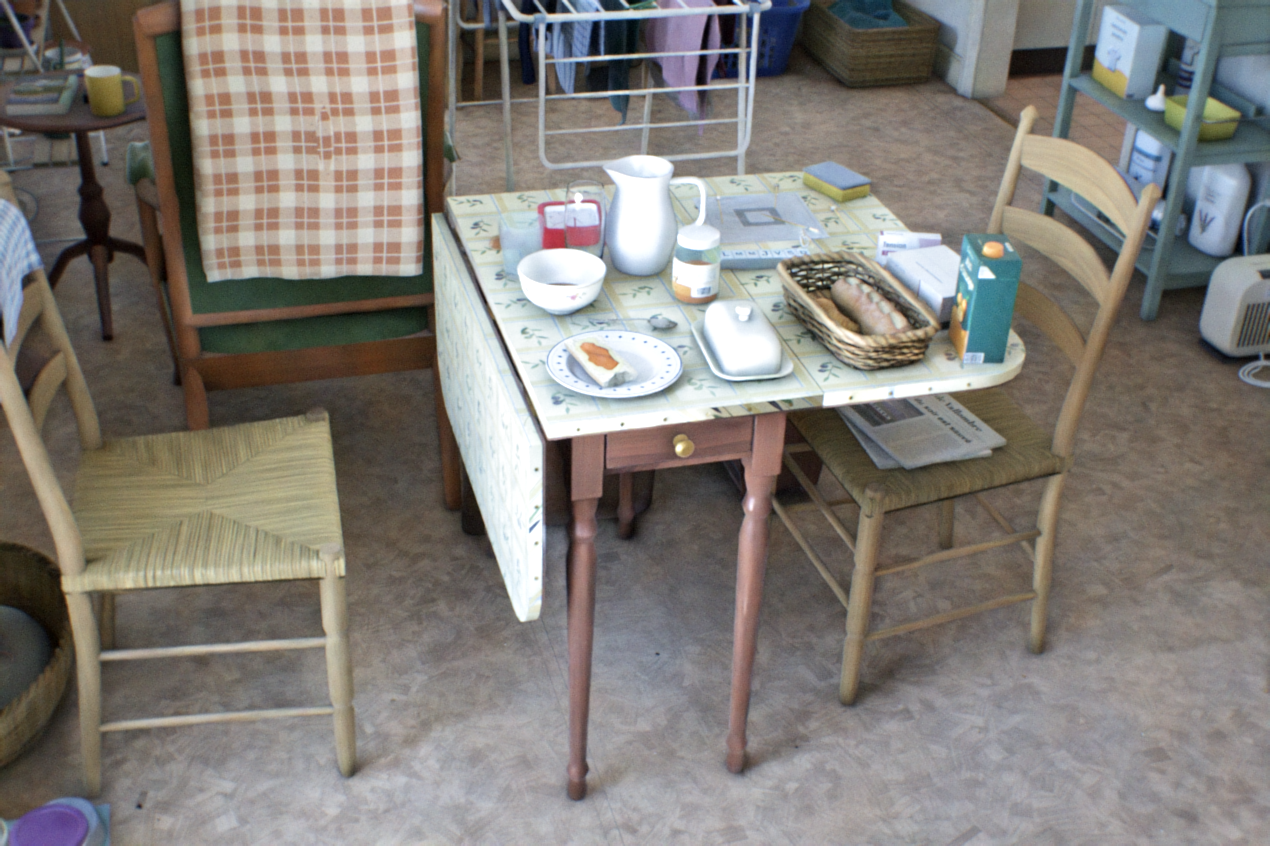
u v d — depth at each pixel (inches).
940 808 100.59
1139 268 161.58
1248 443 141.10
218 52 102.69
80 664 93.37
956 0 220.97
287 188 107.97
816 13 234.05
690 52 125.33
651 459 87.31
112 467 99.86
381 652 112.05
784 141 202.70
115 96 140.61
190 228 114.74
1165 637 116.56
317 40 103.81
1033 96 221.10
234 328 120.18
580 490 87.07
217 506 97.21
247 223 108.46
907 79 224.93
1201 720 108.74
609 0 144.97
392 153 108.52
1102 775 103.71
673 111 211.04
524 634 114.32
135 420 138.16
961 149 202.28
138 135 196.84
